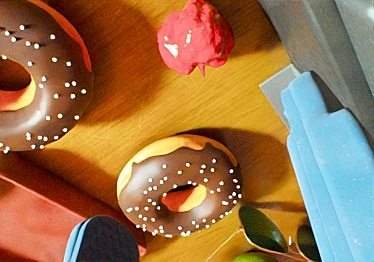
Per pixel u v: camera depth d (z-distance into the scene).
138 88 0.277
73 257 0.131
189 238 0.404
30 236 0.343
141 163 0.286
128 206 0.300
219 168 0.293
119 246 0.148
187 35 0.219
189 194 0.333
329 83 0.200
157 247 0.401
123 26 0.246
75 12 0.234
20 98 0.238
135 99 0.282
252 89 0.300
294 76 0.297
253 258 0.415
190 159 0.284
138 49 0.258
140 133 0.303
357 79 0.178
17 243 0.345
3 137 0.228
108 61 0.259
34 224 0.335
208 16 0.221
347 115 0.082
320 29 0.157
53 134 0.239
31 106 0.229
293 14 0.174
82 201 0.315
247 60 0.282
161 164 0.281
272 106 0.315
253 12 0.260
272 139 0.339
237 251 0.439
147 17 0.246
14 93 0.242
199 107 0.299
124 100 0.281
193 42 0.219
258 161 0.353
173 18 0.232
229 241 0.423
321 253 0.068
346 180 0.072
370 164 0.071
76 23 0.238
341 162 0.075
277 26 0.242
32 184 0.279
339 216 0.068
